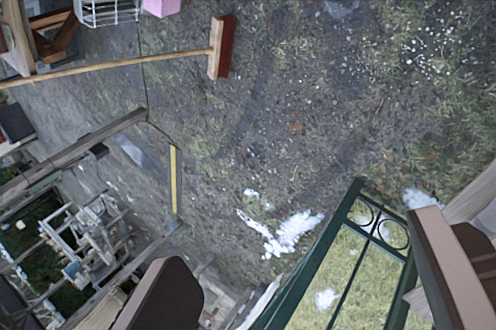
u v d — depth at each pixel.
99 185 4.022
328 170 1.529
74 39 2.152
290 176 1.717
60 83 2.923
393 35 1.011
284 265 2.319
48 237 5.364
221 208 2.391
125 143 2.758
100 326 5.155
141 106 2.229
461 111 1.013
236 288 3.190
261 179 1.887
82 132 3.290
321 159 1.515
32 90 3.624
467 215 1.046
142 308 0.069
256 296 2.613
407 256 1.238
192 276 0.091
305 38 1.207
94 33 2.061
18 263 5.549
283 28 1.237
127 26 1.806
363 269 1.751
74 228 5.981
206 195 2.406
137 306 0.070
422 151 1.182
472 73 0.927
